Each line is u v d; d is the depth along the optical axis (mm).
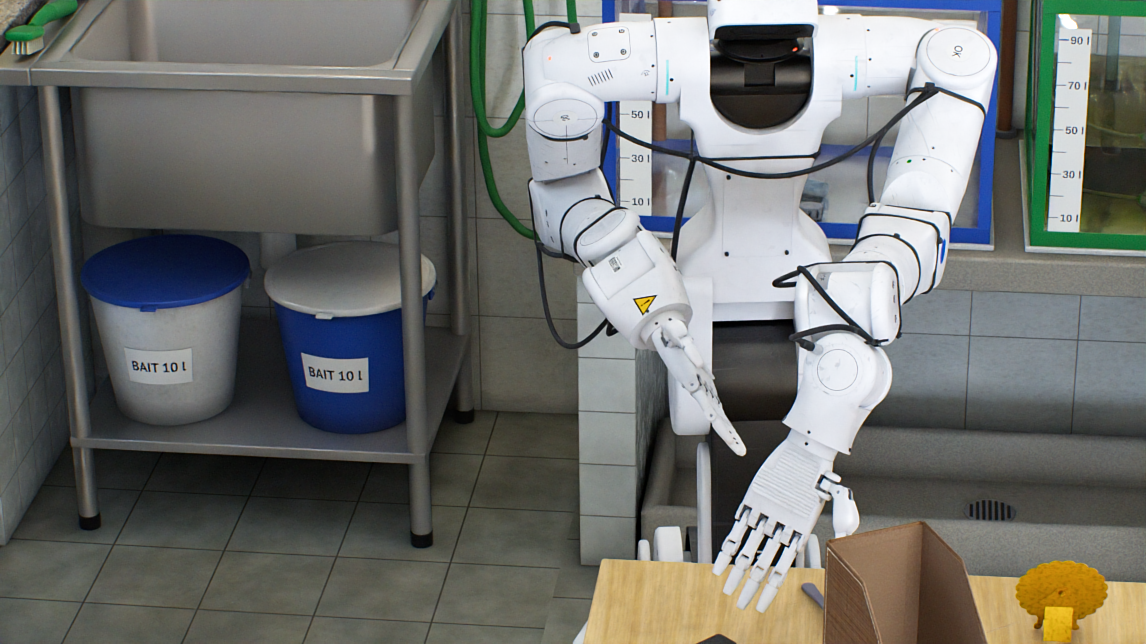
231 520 5055
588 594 4817
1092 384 5275
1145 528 4748
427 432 4881
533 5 5074
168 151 4717
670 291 3254
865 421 5360
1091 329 5227
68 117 5242
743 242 3491
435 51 5132
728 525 3636
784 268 3514
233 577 4873
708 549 3650
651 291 3254
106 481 5188
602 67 3360
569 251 3525
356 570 4894
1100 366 5258
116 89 4678
